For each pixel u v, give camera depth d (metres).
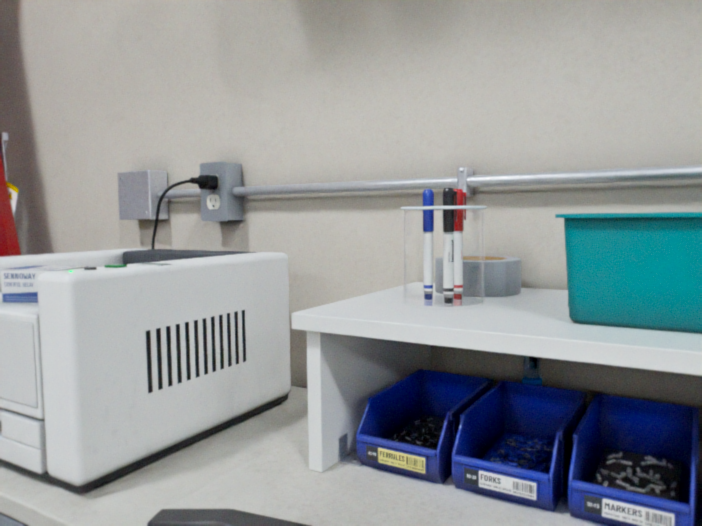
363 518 0.569
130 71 1.279
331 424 0.685
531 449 0.692
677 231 0.513
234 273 0.850
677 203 0.750
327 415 0.677
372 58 0.965
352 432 0.728
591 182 0.779
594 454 0.681
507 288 0.767
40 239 1.506
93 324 0.654
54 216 1.467
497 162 0.868
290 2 1.043
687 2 0.728
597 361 0.491
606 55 0.781
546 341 0.512
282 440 0.822
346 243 1.018
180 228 1.232
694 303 0.513
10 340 0.691
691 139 0.737
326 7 1.004
